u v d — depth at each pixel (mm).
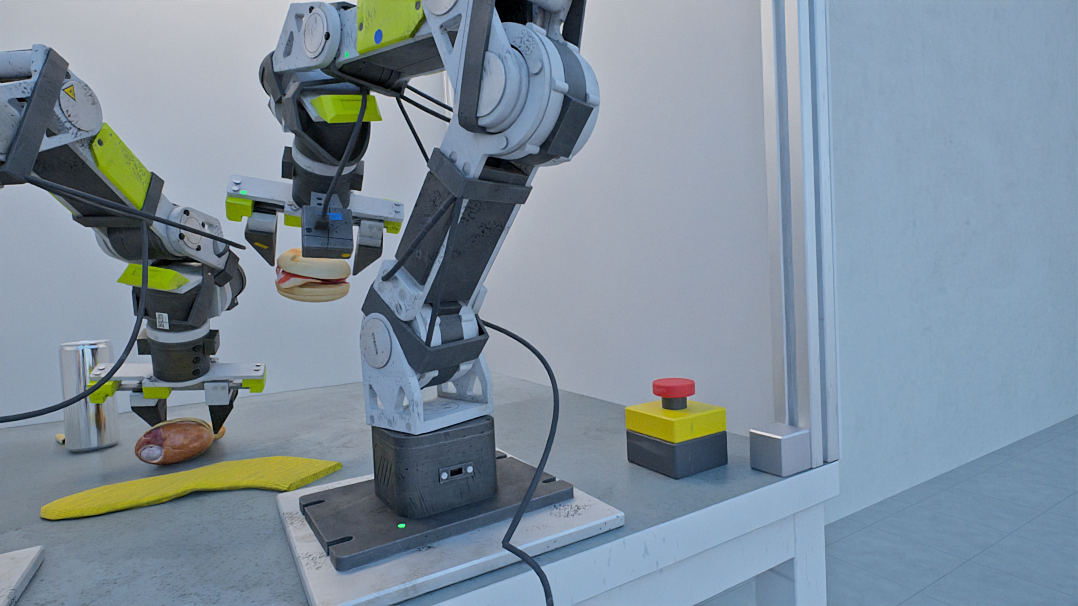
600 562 373
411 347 386
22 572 352
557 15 375
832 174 510
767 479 478
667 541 404
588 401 824
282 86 487
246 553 385
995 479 2309
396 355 392
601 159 798
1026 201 2841
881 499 2152
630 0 726
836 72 1990
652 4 692
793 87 492
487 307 1155
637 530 392
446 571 329
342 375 1085
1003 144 2699
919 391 2297
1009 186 2736
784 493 475
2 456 672
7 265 833
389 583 317
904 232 2232
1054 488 2190
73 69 872
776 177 512
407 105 1151
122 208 419
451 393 464
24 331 843
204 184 964
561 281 907
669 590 419
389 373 398
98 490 508
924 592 1534
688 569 429
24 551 382
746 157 586
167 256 547
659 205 702
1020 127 2800
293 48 454
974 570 1632
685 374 680
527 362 1021
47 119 398
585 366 863
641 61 715
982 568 1640
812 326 495
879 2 2132
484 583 332
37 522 459
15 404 838
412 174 1157
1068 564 1640
